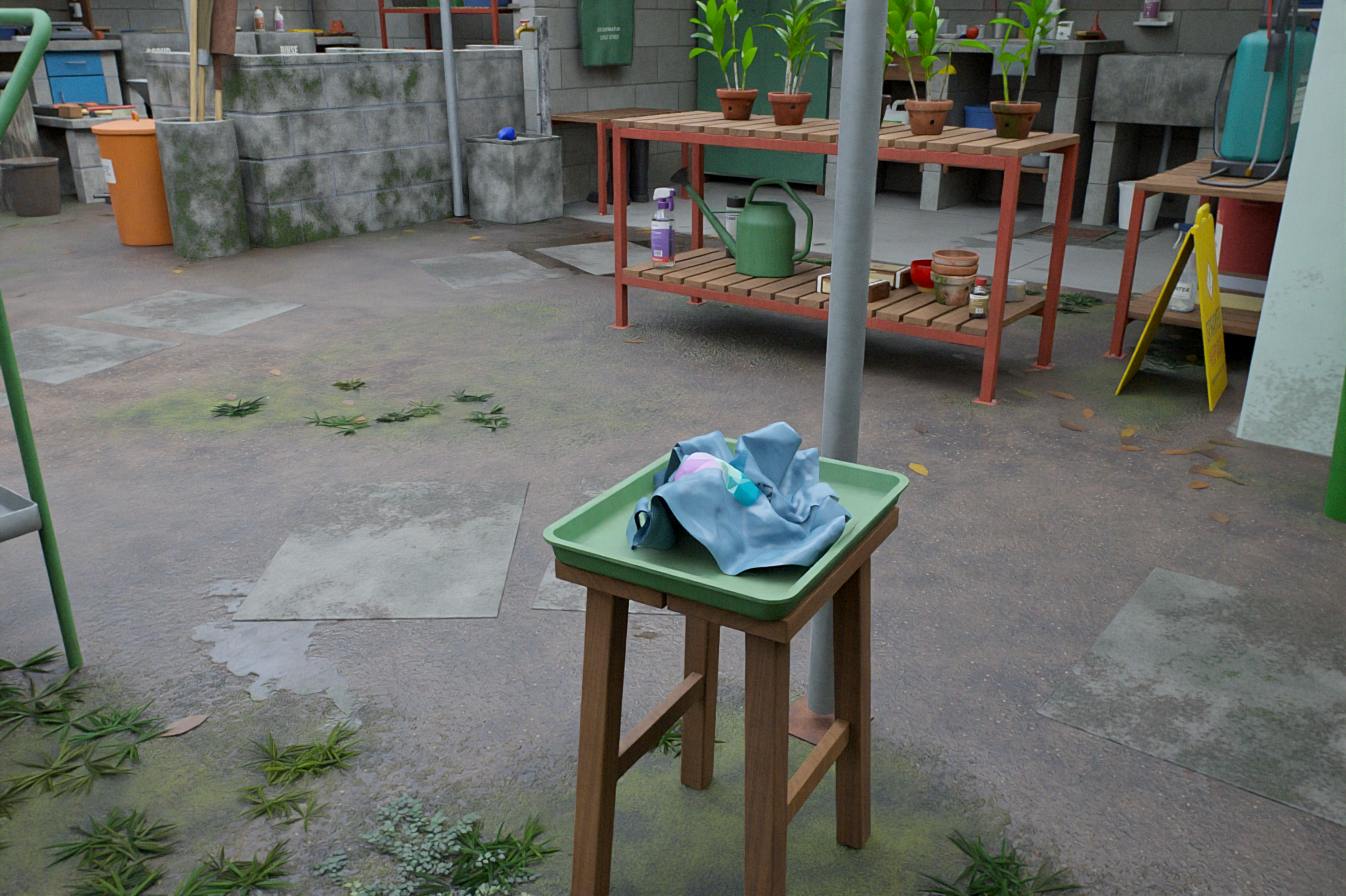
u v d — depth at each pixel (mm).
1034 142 2860
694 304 3983
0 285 4221
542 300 4032
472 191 5621
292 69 4801
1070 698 1675
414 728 1603
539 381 3135
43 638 1831
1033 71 5338
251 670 1744
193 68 4618
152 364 3272
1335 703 1665
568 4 5804
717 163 6807
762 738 1082
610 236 5226
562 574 1121
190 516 2280
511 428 2773
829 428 1437
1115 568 2080
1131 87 5228
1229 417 2873
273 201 4873
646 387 3087
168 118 4721
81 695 1678
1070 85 5368
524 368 3249
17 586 1998
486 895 1299
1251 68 3180
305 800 1455
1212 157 3790
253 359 3323
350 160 5138
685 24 6595
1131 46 5656
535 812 1435
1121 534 2217
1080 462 2575
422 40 8696
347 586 1995
